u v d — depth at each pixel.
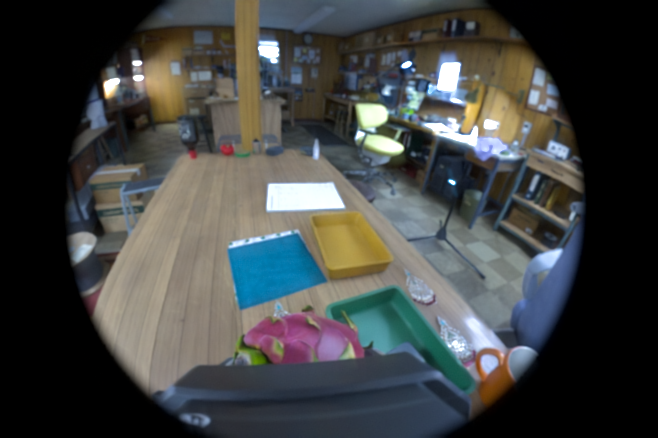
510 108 2.223
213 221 0.690
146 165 2.948
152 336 0.363
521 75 2.019
